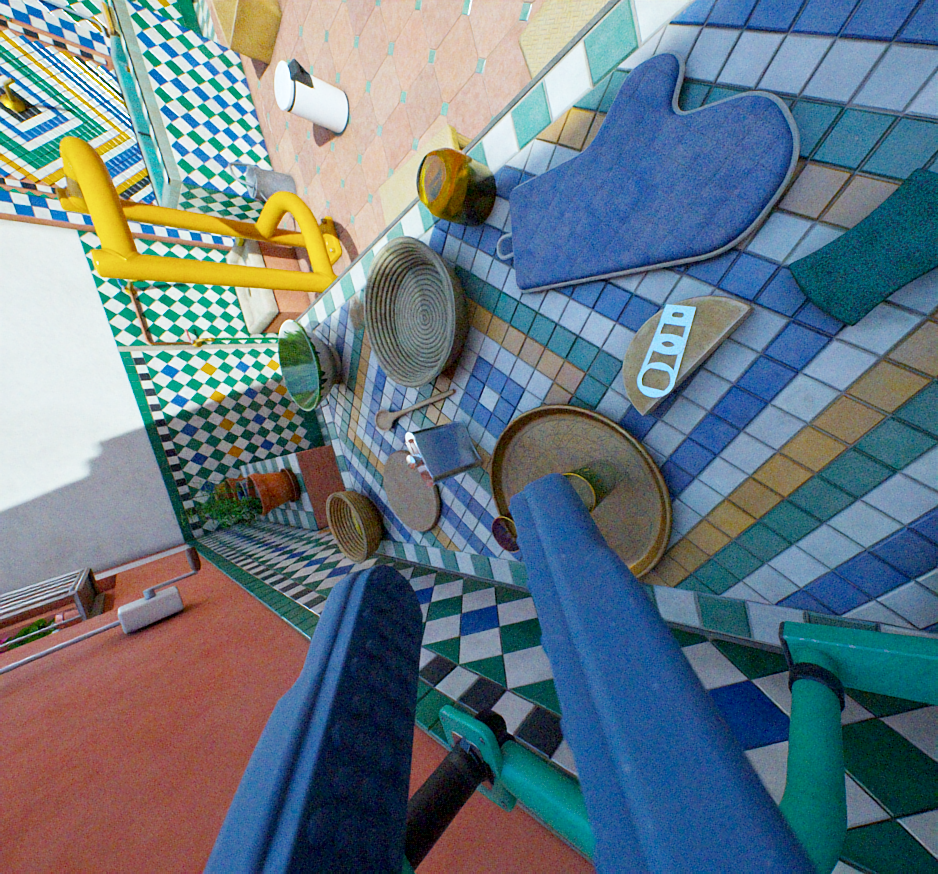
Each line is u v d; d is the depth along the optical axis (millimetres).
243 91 2291
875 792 287
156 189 2207
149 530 2101
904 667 254
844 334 296
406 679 59
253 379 2566
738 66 299
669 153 327
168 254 2303
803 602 360
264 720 534
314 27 1760
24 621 1556
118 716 626
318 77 1830
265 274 1358
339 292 798
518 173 452
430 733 440
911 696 255
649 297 386
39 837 428
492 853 311
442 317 588
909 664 251
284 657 689
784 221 304
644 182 345
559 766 366
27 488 1803
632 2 337
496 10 1154
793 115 285
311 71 1856
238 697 602
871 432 300
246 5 1820
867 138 264
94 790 478
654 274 378
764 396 341
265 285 1376
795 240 302
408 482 775
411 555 866
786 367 326
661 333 362
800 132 285
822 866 174
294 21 1851
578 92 384
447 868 307
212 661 737
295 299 2397
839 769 209
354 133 1750
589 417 461
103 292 2071
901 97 251
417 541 831
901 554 305
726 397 361
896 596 313
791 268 288
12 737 637
